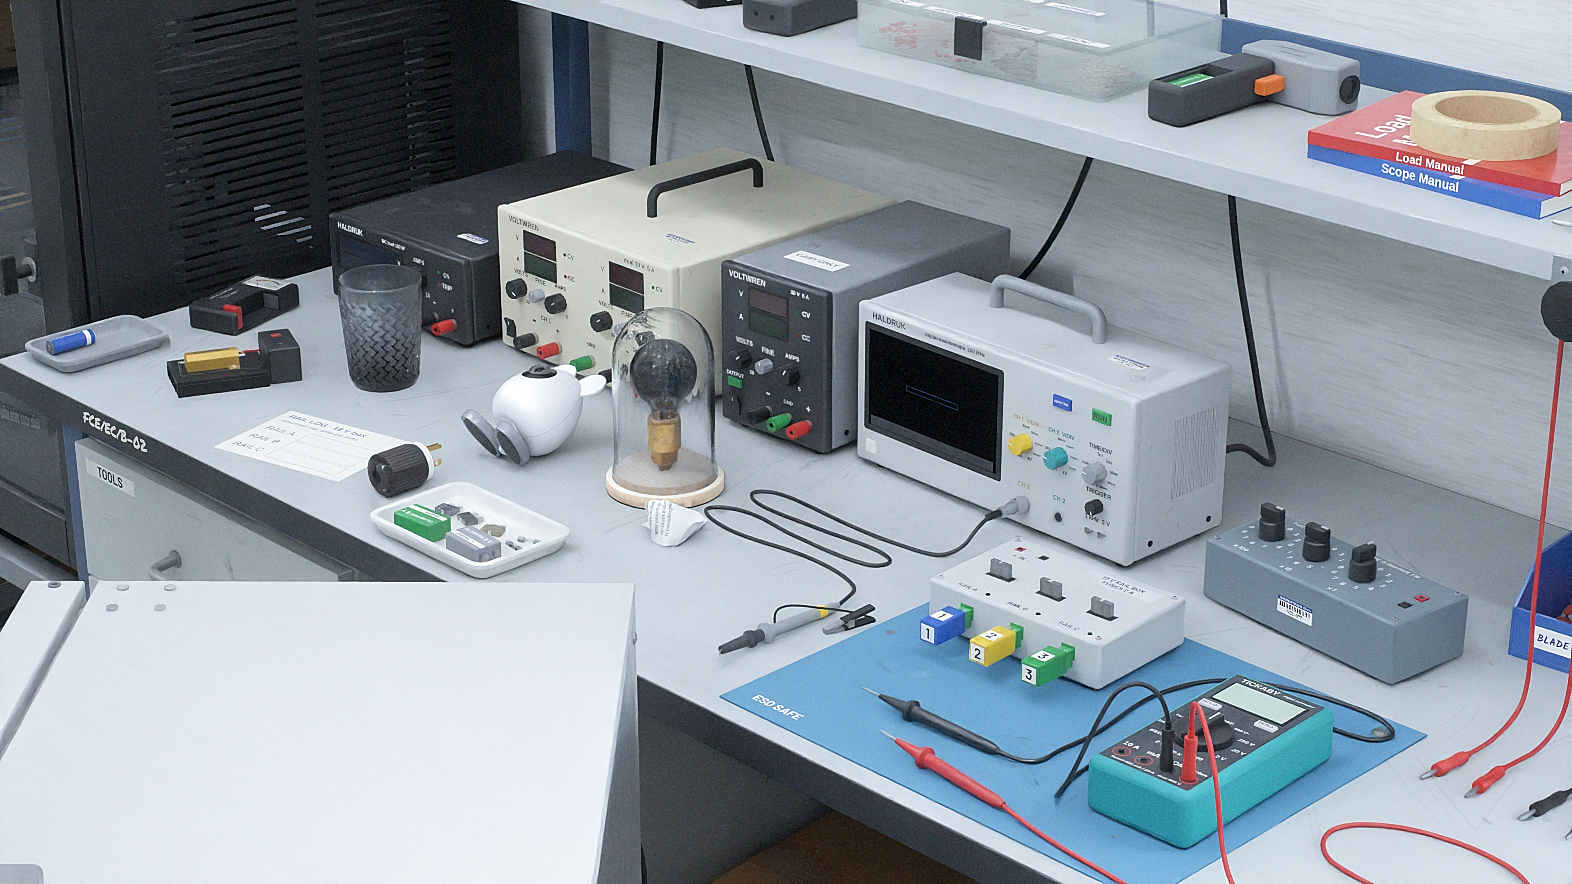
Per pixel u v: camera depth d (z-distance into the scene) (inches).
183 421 105.72
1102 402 92.10
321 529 97.61
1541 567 88.24
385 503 98.81
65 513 120.47
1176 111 90.52
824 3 102.05
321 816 71.68
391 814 71.76
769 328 102.14
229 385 108.36
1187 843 77.07
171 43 115.27
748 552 95.09
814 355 100.95
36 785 73.16
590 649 80.18
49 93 112.06
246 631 81.26
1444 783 80.81
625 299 105.85
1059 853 77.13
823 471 101.38
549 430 101.19
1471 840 77.93
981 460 97.02
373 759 74.37
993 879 77.72
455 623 81.70
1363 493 99.58
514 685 78.18
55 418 118.82
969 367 96.27
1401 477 100.87
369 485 100.25
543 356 109.08
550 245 108.34
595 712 76.73
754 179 112.40
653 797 115.19
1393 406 101.39
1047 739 83.01
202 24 116.06
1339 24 98.65
